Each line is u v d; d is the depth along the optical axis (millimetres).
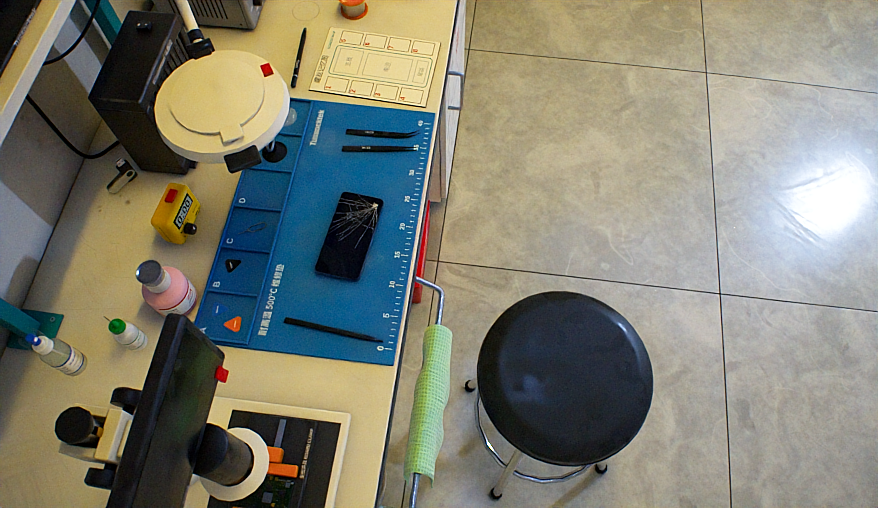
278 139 1088
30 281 977
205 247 1004
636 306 1800
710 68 2171
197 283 978
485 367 1187
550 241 1887
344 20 1210
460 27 1652
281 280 976
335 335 938
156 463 503
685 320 1783
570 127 2064
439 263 1854
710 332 1768
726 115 2087
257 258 992
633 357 1183
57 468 859
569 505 1575
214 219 1025
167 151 993
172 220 953
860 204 1946
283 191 1044
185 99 766
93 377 914
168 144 764
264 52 1175
